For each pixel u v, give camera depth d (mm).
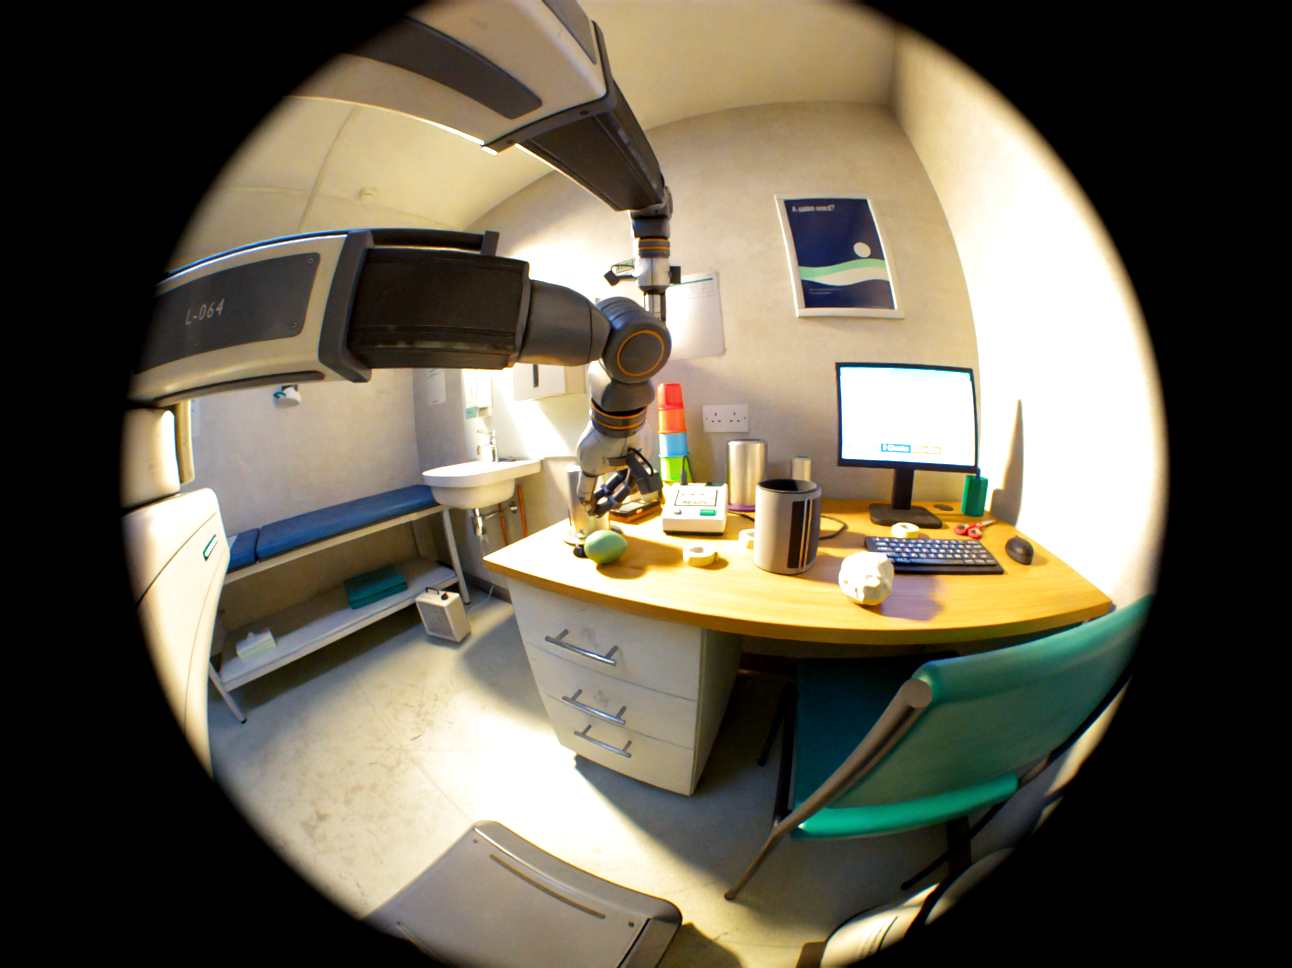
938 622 250
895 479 626
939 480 683
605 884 240
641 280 425
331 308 100
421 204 964
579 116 97
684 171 800
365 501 1342
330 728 530
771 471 926
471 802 489
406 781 480
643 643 471
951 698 95
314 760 358
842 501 797
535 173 1009
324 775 330
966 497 544
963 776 99
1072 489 209
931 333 610
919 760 113
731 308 874
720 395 950
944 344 596
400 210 934
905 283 609
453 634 1271
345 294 103
